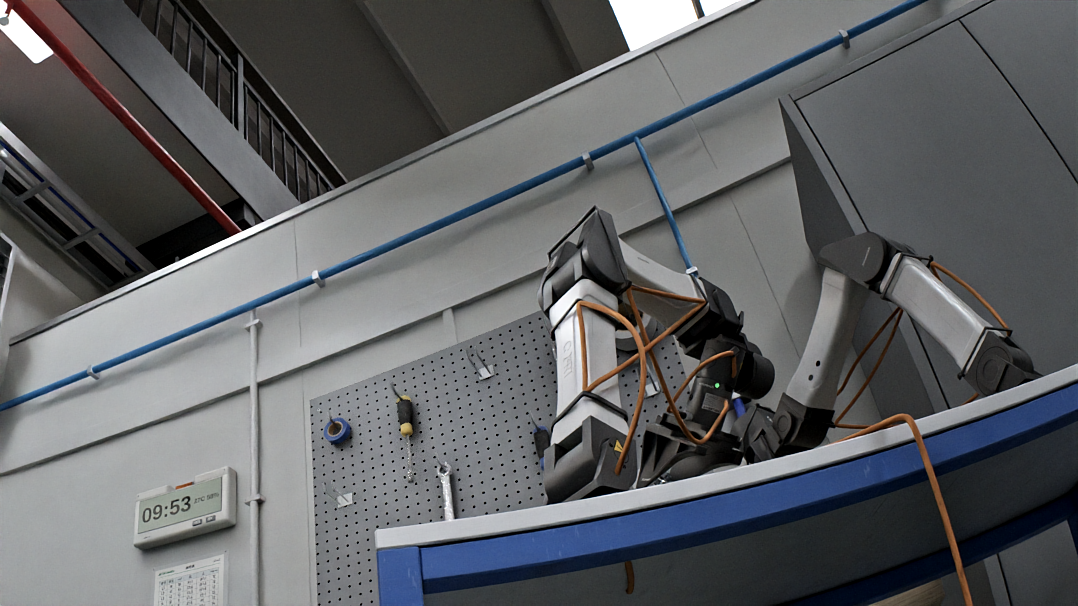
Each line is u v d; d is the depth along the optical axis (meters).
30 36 3.354
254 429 2.378
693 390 1.026
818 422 1.000
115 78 3.581
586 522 0.570
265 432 2.379
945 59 1.221
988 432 0.497
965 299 1.007
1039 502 0.671
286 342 2.531
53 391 3.015
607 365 0.862
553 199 2.258
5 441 3.006
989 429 0.499
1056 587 0.681
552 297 0.969
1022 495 0.644
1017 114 1.065
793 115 1.401
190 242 4.031
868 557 0.690
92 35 3.380
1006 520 0.690
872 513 0.611
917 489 0.587
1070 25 1.033
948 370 0.977
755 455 1.081
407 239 2.438
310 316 2.536
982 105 1.126
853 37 1.869
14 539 2.687
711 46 2.198
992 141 1.084
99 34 3.430
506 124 2.515
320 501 2.114
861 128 1.289
